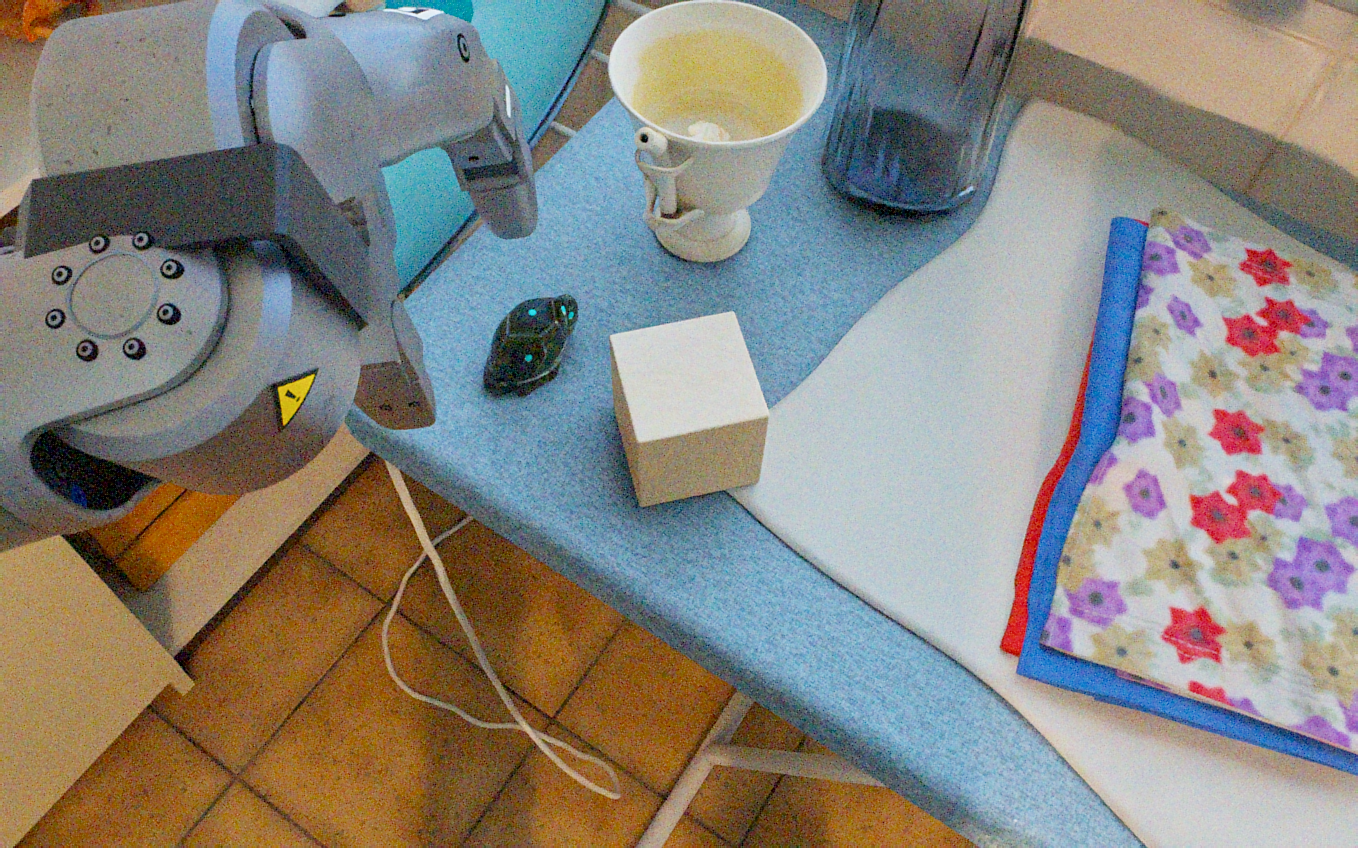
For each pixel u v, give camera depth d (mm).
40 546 921
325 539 1385
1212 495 440
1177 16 584
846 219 537
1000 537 445
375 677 1290
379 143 275
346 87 254
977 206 545
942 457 464
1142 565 422
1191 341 479
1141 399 448
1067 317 507
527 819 1208
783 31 474
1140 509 432
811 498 451
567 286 510
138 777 1221
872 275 519
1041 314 508
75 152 216
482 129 367
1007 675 412
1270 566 424
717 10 480
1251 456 451
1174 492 438
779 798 1228
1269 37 565
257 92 223
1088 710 406
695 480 438
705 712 1279
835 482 456
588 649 1316
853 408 476
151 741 1242
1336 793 393
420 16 308
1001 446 468
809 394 479
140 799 1208
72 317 201
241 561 1258
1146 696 399
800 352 493
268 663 1295
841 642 419
